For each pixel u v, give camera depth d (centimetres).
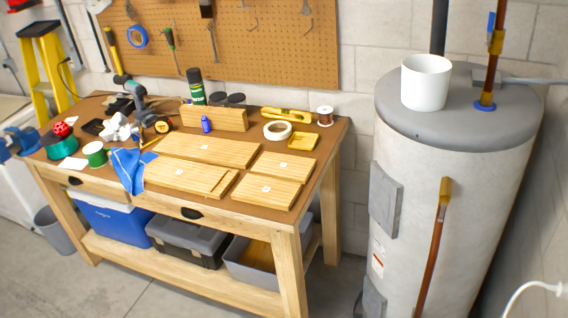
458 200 95.4
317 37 142.7
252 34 152.7
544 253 100.2
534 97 95.1
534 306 98.7
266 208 120.7
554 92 113.9
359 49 141.7
